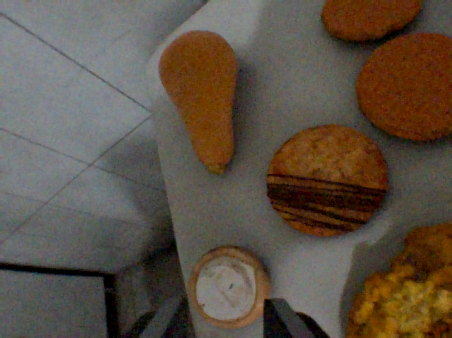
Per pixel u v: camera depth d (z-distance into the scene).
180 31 0.333
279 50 0.226
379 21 0.166
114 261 1.110
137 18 0.345
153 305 1.072
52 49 0.343
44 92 0.392
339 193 0.146
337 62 0.190
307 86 0.198
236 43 0.262
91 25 0.334
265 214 0.180
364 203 0.138
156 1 0.334
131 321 1.106
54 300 0.918
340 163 0.151
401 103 0.142
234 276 0.139
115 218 0.793
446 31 0.151
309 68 0.202
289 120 0.196
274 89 0.214
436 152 0.135
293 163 0.168
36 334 0.796
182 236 0.213
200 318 0.179
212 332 0.170
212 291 0.139
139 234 0.941
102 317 1.041
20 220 0.662
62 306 0.930
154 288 1.101
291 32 0.226
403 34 0.168
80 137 0.492
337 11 0.190
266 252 0.170
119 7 0.326
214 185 0.213
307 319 0.076
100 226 0.810
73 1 0.302
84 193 0.644
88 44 0.354
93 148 0.526
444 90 0.131
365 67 0.161
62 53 0.352
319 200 0.151
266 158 0.195
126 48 0.377
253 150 0.204
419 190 0.134
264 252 0.171
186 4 0.348
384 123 0.145
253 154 0.203
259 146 0.203
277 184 0.169
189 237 0.209
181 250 0.209
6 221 0.647
